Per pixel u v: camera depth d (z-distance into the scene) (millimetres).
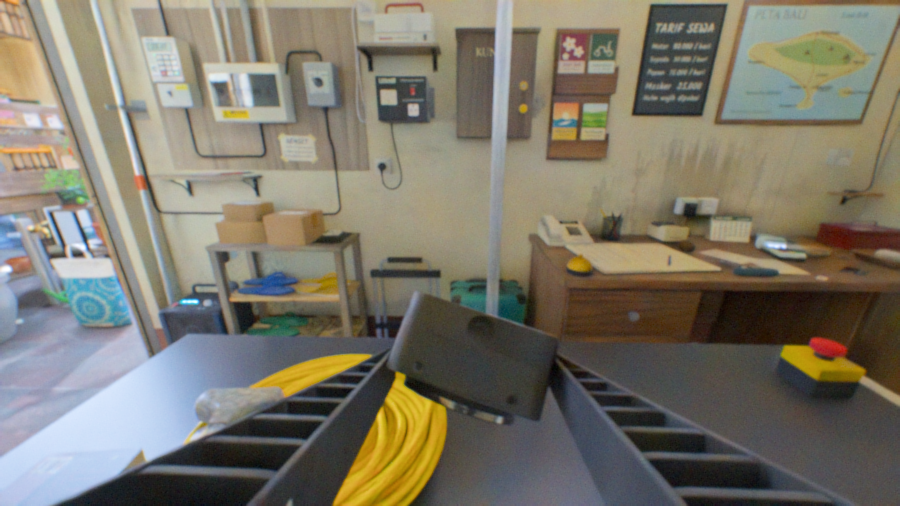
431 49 1248
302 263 1654
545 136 1436
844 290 1013
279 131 1436
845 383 525
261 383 526
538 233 1539
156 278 1576
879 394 542
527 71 1265
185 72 1314
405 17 1209
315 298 1444
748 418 493
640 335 1109
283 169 1490
